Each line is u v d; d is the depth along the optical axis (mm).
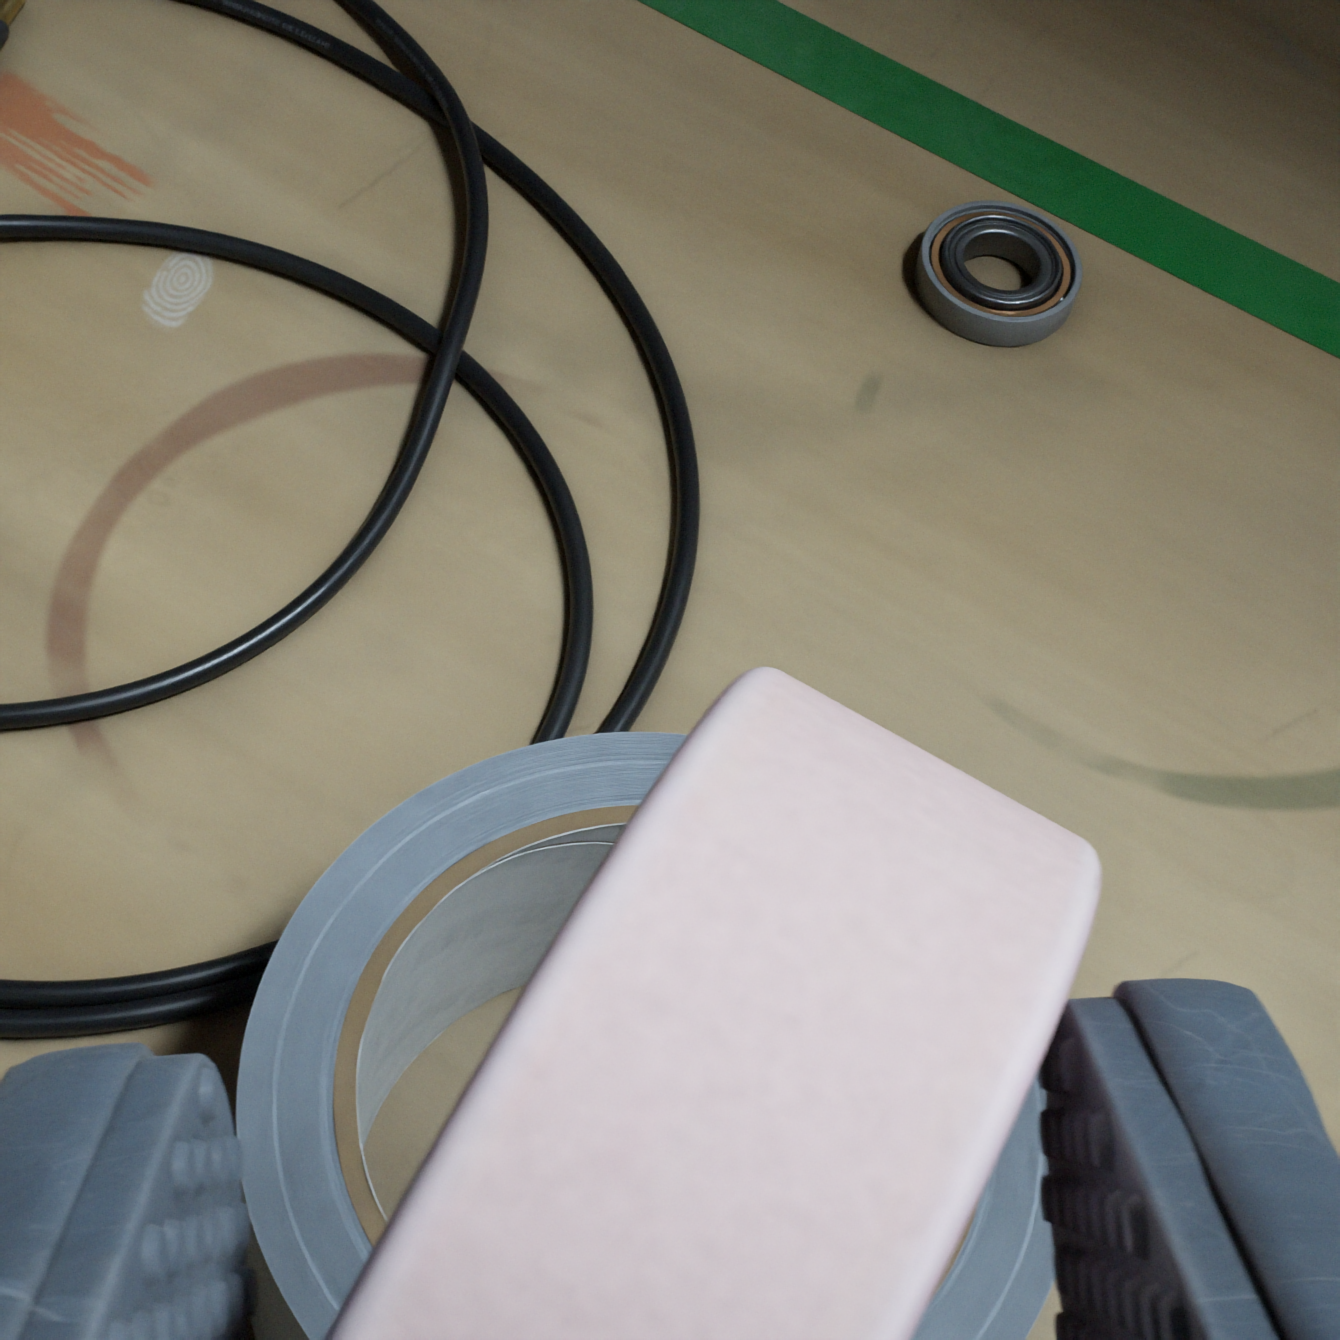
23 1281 115
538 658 420
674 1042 126
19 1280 115
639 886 130
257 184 473
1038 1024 132
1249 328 484
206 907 387
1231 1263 112
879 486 451
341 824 398
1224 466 463
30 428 434
